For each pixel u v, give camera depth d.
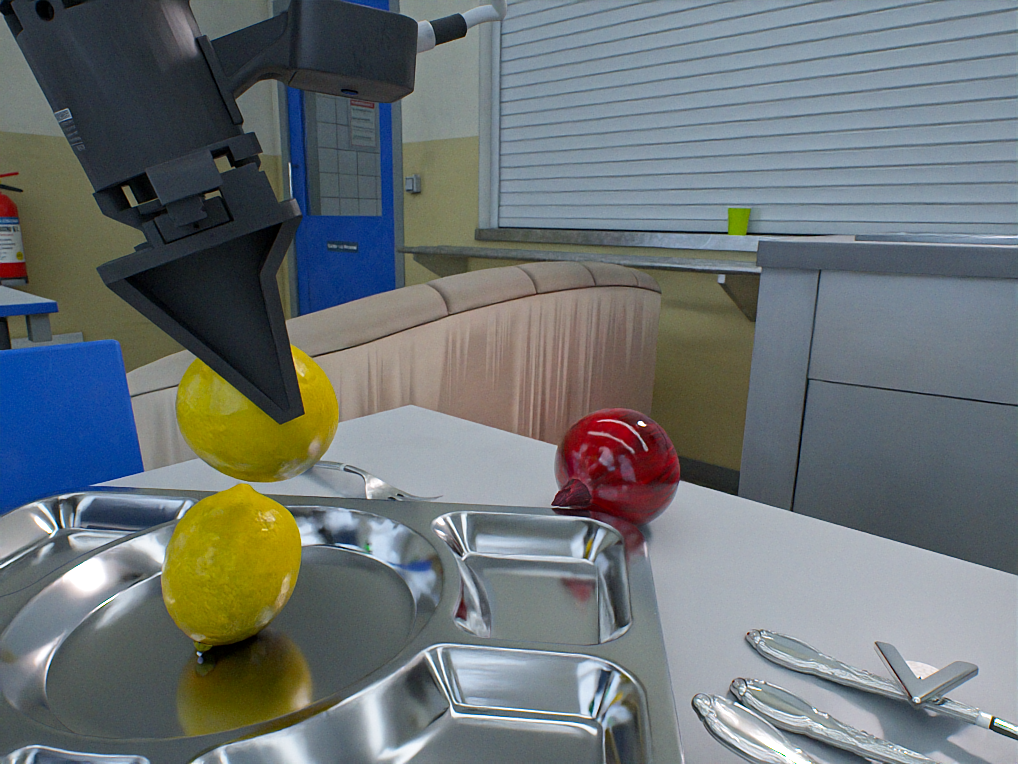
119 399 0.593
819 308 0.770
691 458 2.511
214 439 0.254
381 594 0.354
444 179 3.136
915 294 0.716
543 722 0.261
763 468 0.835
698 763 0.252
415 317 1.061
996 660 0.314
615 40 2.546
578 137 2.720
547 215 2.889
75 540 0.416
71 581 0.338
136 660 0.301
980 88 1.841
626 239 2.515
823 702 0.285
